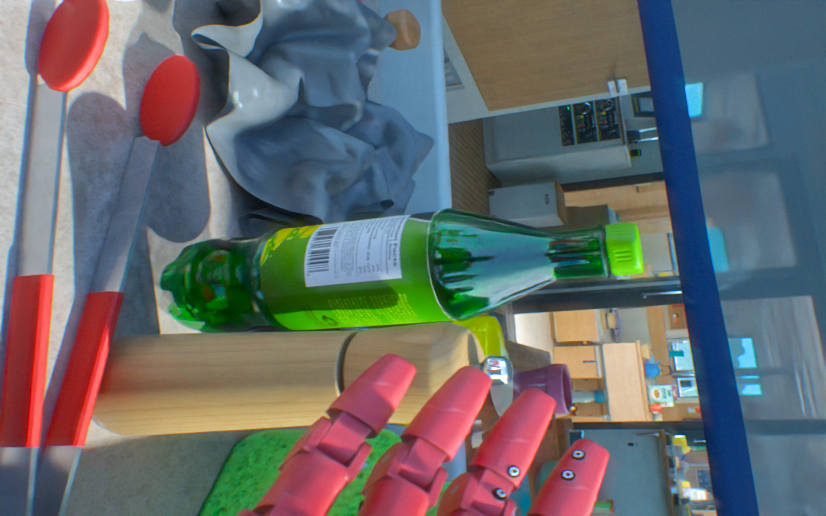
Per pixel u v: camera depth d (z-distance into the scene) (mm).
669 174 626
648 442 4579
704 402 531
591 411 6863
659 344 7396
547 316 6463
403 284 301
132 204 332
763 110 593
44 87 300
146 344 306
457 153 4359
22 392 263
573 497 177
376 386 170
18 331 270
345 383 265
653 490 4493
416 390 254
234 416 283
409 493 156
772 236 594
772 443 506
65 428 280
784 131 591
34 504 271
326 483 146
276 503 135
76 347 299
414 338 264
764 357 535
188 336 308
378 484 158
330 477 148
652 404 6150
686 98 609
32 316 270
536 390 194
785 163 596
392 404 169
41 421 263
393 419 267
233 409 281
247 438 396
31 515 254
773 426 508
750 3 602
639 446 4591
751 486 507
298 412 275
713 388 533
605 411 6818
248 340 292
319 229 330
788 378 520
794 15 584
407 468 164
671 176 626
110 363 301
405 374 175
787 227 592
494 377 262
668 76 612
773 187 600
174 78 360
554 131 4851
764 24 591
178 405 287
